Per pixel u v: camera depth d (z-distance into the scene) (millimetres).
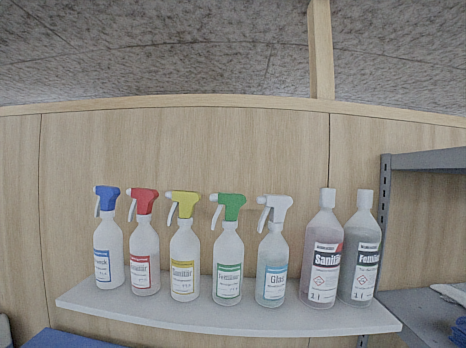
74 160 545
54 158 548
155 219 535
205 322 342
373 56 781
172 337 542
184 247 396
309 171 513
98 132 539
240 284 408
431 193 495
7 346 517
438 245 496
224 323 342
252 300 419
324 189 403
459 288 458
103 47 801
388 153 468
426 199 496
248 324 341
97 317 553
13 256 566
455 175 489
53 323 564
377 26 601
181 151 528
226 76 1129
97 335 555
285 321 348
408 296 458
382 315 343
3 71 916
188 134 526
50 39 704
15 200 560
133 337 548
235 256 393
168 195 419
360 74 954
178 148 528
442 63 731
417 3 474
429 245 498
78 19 612
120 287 427
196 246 413
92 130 540
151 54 886
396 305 427
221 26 694
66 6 546
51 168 550
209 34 745
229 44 812
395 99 1200
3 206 564
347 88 1144
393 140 498
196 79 1176
